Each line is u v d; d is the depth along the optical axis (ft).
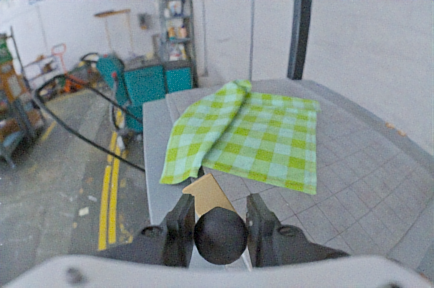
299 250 0.175
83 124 7.748
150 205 0.938
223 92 1.571
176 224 0.240
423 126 1.208
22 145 6.568
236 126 1.236
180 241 0.246
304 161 0.952
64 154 5.942
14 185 4.500
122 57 16.000
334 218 0.674
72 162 5.575
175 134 1.212
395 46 1.264
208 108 1.412
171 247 0.218
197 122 1.262
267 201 0.771
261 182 0.857
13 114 5.605
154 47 16.629
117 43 15.014
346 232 0.616
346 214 0.681
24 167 5.295
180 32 9.283
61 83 11.813
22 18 9.198
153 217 0.880
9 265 2.386
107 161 5.618
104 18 13.122
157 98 5.675
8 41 9.533
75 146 6.338
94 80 13.368
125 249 0.198
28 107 10.228
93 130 7.241
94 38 13.808
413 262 0.465
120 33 14.573
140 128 5.958
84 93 11.567
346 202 0.730
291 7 2.456
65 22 11.666
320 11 1.996
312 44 2.369
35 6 9.284
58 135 7.088
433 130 1.107
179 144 1.142
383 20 1.267
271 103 1.509
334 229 0.635
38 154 5.964
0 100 4.570
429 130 1.150
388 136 1.205
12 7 8.014
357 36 1.652
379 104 1.670
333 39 1.995
